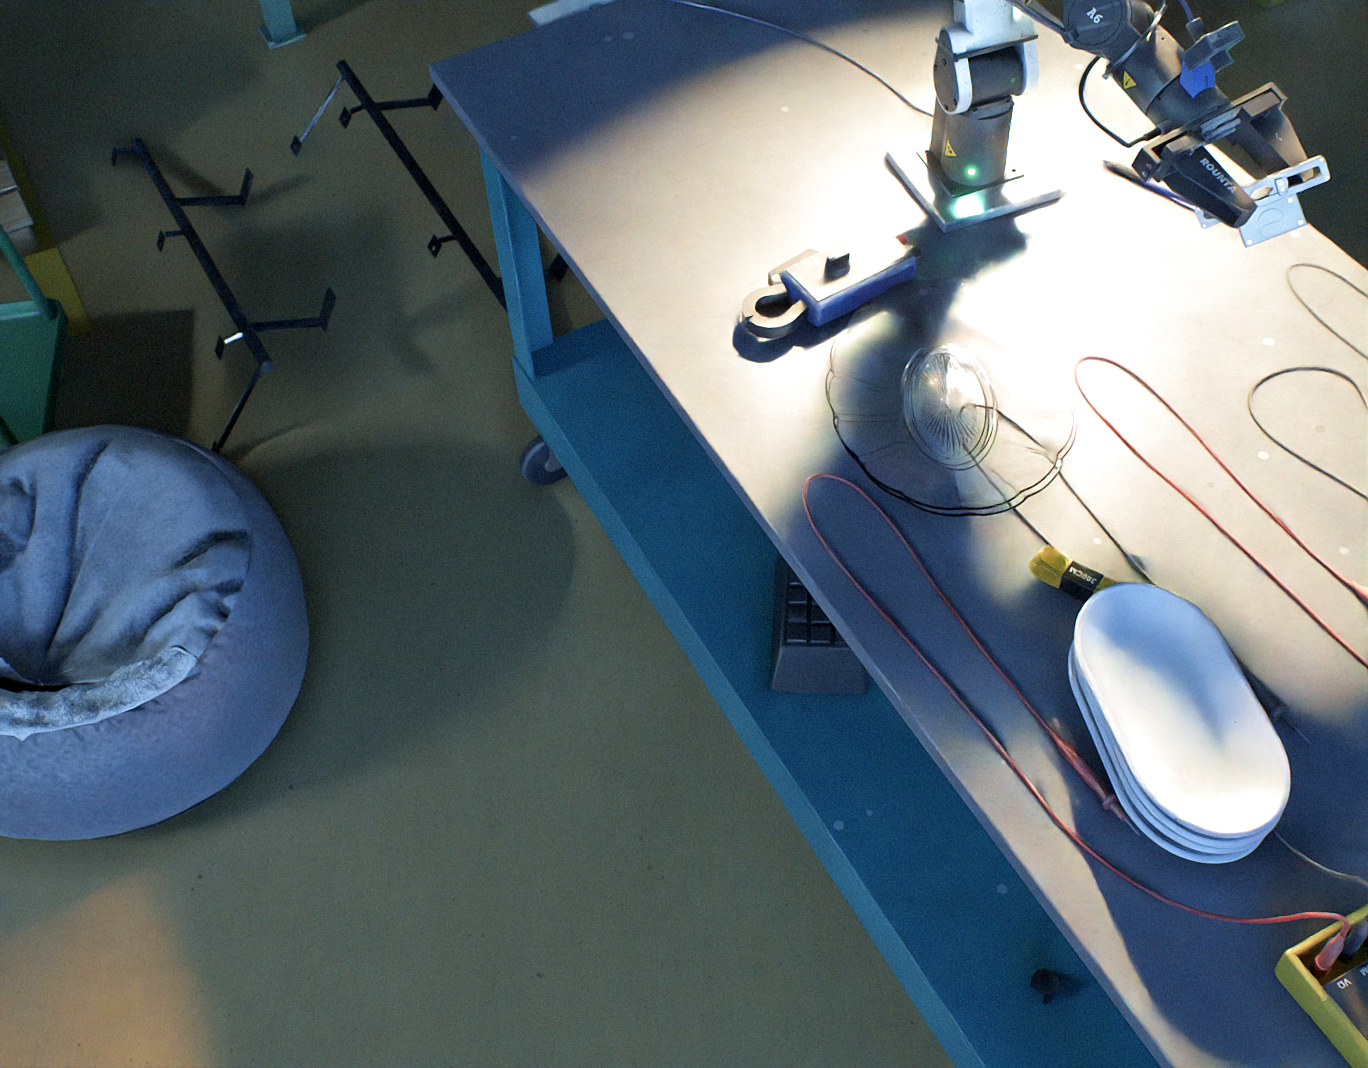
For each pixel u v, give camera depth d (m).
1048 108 1.837
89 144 3.069
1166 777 1.233
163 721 1.971
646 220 1.749
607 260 1.712
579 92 1.899
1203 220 1.353
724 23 1.972
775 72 1.905
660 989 1.958
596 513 2.235
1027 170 1.749
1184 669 1.293
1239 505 1.462
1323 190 2.817
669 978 1.967
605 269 1.703
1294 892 1.225
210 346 2.705
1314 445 1.503
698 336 1.633
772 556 2.072
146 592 2.061
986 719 1.333
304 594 2.365
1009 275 1.667
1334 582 1.404
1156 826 1.216
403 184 2.950
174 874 2.088
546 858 2.076
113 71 3.215
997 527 1.460
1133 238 1.693
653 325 1.646
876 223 1.728
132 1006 1.977
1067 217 1.719
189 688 1.987
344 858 2.090
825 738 1.898
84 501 2.148
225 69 3.202
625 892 2.041
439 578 2.372
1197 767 1.238
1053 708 1.337
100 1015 1.972
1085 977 1.700
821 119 1.845
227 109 3.119
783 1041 1.911
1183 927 1.212
